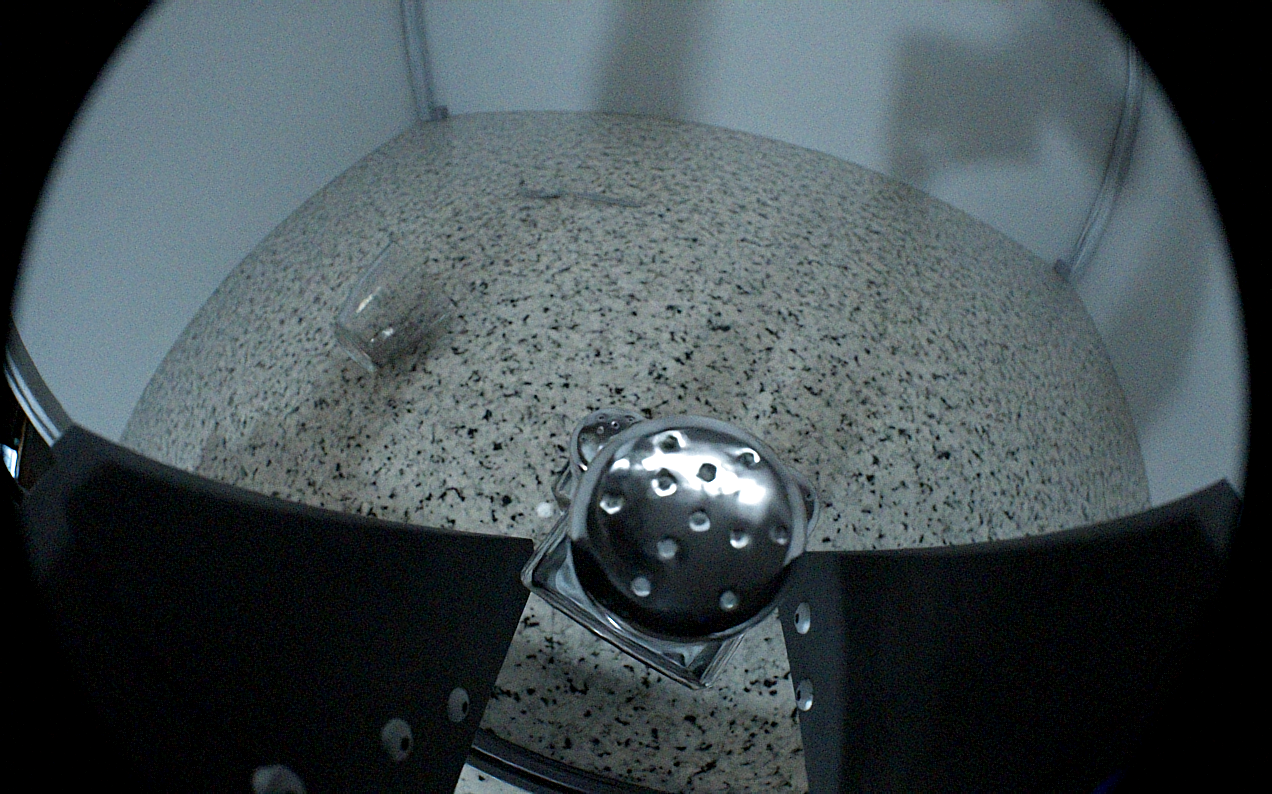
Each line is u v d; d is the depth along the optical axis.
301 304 0.359
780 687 0.182
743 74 0.519
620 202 0.431
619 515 0.060
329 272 0.388
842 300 0.352
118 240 0.178
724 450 0.065
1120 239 0.276
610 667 0.192
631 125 0.602
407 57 0.570
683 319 0.331
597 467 0.064
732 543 0.058
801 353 0.313
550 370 0.301
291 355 0.316
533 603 0.211
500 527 0.236
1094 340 0.365
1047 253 0.472
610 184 0.464
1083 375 0.316
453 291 0.354
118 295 0.210
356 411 0.281
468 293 0.351
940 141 0.457
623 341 0.317
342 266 0.392
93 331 0.171
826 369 0.304
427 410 0.282
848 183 0.512
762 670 0.188
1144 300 0.233
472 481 0.252
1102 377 0.317
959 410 0.283
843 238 0.415
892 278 0.379
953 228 0.476
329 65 0.414
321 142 0.500
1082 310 0.410
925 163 0.504
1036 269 0.455
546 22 0.514
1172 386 0.169
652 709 0.178
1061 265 0.451
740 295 0.349
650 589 0.055
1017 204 0.450
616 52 0.546
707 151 0.538
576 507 0.062
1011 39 0.218
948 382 0.300
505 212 0.431
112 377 0.225
